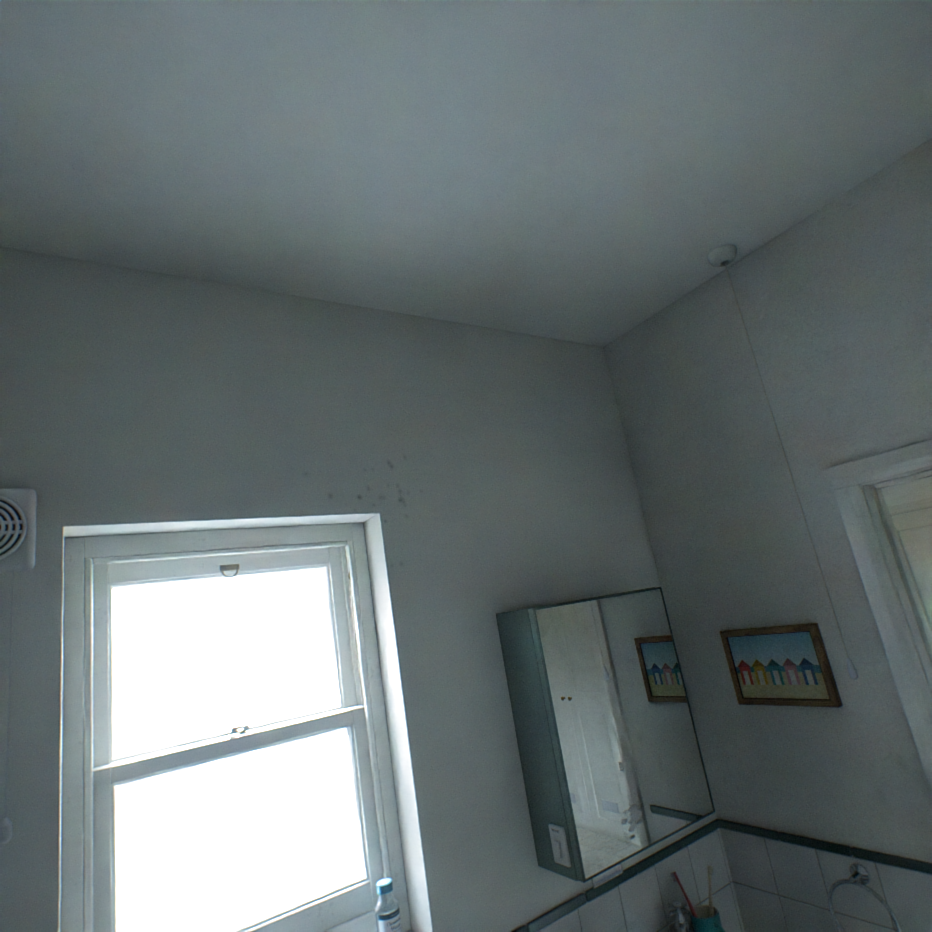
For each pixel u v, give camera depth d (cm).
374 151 118.7
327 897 134.6
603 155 130.1
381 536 155.5
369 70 101.4
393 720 148.9
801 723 166.3
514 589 172.7
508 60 103.8
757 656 175.9
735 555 183.5
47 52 89.8
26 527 111.2
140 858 120.6
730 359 185.4
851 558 155.9
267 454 145.1
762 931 174.4
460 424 180.5
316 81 101.8
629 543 204.8
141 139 107.3
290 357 156.5
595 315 203.6
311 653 156.5
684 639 198.7
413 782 140.0
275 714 147.3
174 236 133.0
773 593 173.4
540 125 119.1
